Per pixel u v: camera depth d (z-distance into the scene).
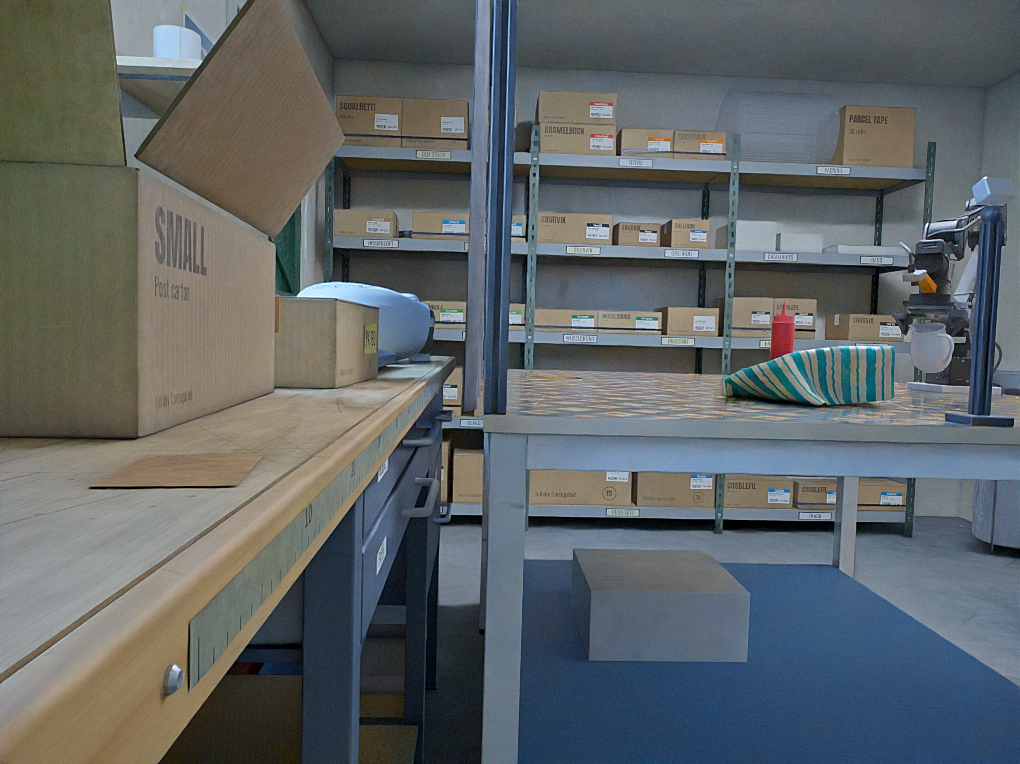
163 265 0.389
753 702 1.495
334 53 3.902
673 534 3.702
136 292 0.359
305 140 0.554
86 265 0.355
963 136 4.151
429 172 4.011
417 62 3.997
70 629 0.137
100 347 0.358
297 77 0.466
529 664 1.640
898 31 3.433
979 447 1.004
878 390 1.266
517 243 3.605
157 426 0.386
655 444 0.986
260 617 0.218
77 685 0.118
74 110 0.345
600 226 3.630
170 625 0.153
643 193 4.093
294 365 0.722
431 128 3.575
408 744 1.426
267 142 0.490
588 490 3.711
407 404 0.661
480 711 1.897
